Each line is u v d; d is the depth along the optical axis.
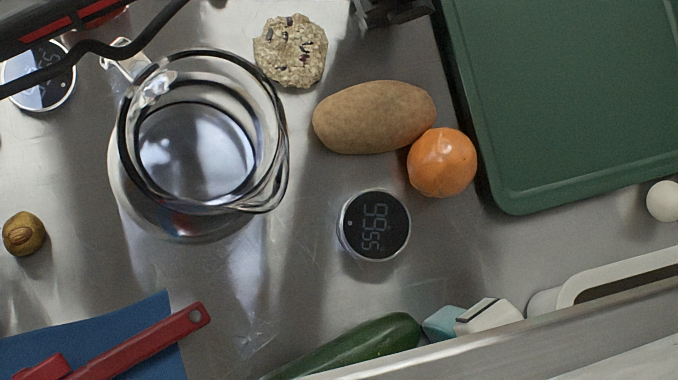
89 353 0.773
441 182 0.798
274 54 0.819
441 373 0.315
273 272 0.816
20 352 0.759
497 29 0.882
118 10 0.770
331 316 0.825
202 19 0.821
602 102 0.902
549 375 0.324
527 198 0.868
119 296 0.784
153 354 0.766
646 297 0.336
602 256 0.891
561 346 0.326
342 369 0.324
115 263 0.786
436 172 0.793
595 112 0.899
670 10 0.928
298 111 0.834
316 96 0.839
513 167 0.873
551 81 0.890
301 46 0.824
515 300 0.866
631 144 0.905
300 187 0.828
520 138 0.878
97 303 0.779
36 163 0.777
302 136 0.832
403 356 0.323
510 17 0.886
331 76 0.843
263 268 0.815
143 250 0.792
